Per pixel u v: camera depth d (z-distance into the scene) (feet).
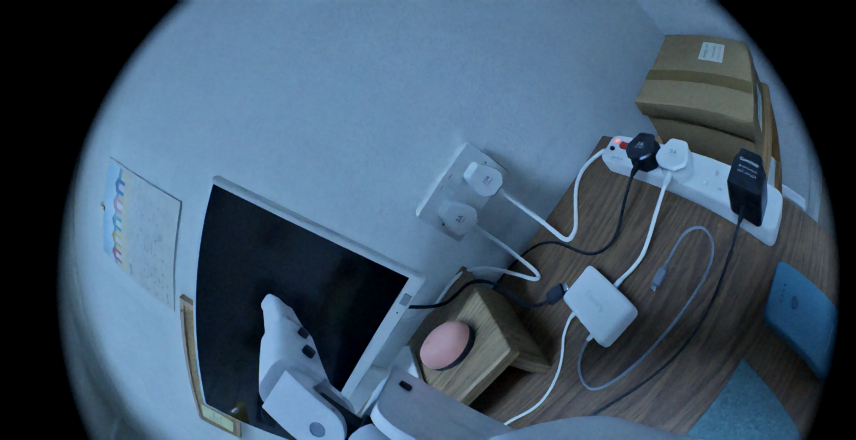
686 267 0.691
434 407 0.256
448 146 1.304
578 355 1.003
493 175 1.233
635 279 0.892
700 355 0.542
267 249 0.821
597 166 1.280
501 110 1.242
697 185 0.609
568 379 0.992
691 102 0.683
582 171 1.358
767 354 0.286
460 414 0.295
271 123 0.992
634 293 0.877
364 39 0.876
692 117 0.751
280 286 0.904
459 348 1.072
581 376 0.934
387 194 1.371
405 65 1.017
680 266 0.717
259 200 0.732
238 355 1.008
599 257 1.097
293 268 0.884
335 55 0.890
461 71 1.086
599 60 1.088
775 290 0.284
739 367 0.379
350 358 1.150
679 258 0.728
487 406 1.313
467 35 0.962
